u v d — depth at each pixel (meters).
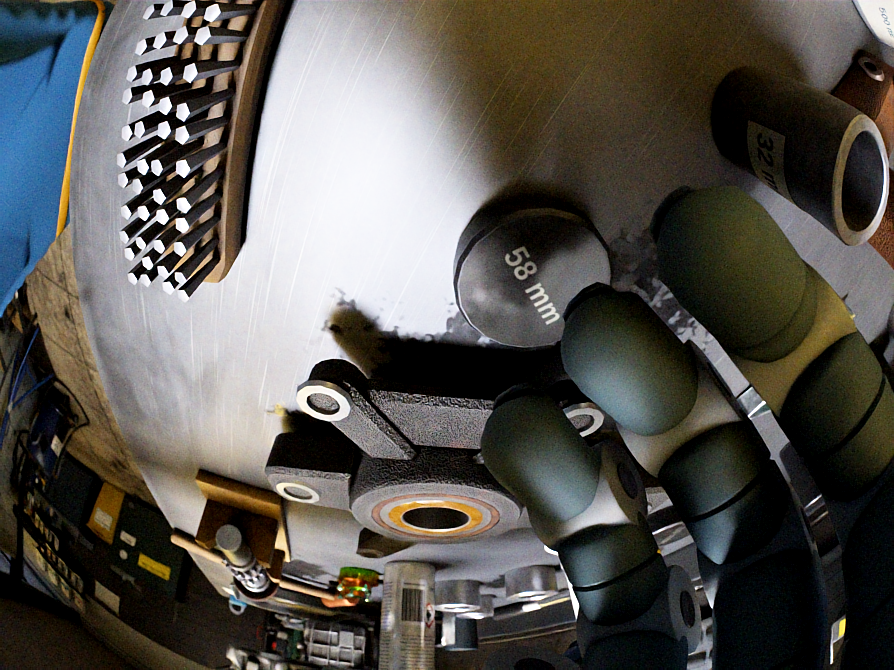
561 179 0.117
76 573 1.653
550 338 0.141
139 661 1.505
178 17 0.065
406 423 0.155
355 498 0.172
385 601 0.361
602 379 0.069
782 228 0.125
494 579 0.474
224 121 0.080
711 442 0.066
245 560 0.263
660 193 0.119
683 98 0.096
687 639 0.059
